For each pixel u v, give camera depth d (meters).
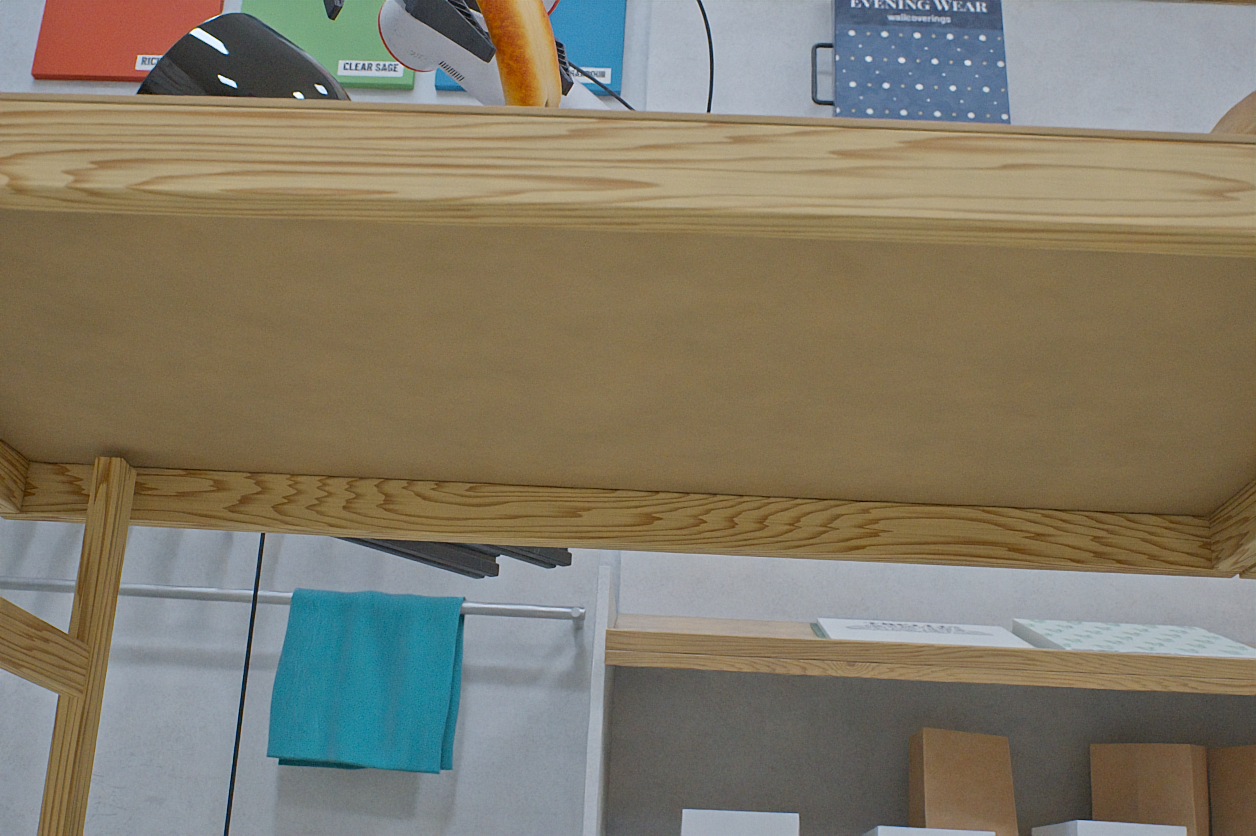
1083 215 0.623
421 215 0.646
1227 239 0.624
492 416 1.012
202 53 0.780
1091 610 2.576
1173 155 0.630
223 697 2.574
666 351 0.887
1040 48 2.909
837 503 1.144
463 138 0.642
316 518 1.152
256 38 0.797
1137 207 0.624
